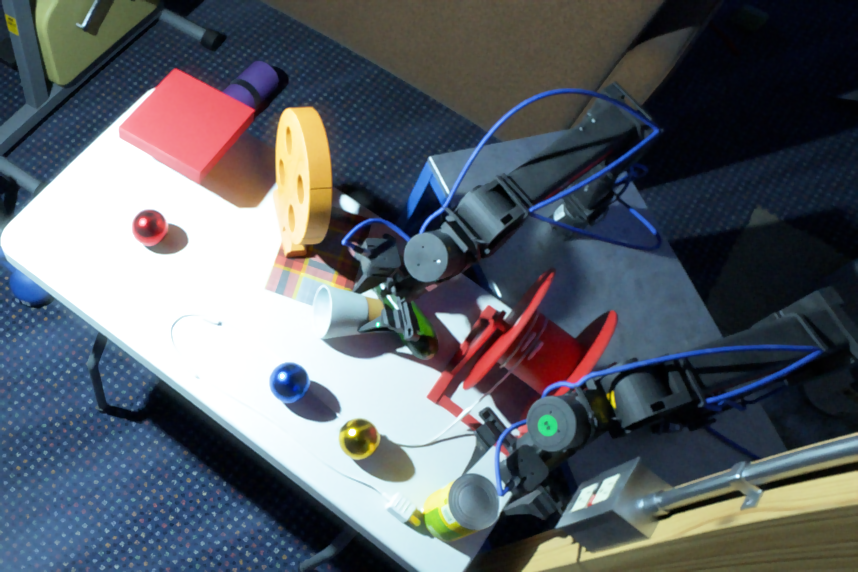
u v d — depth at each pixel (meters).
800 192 1.935
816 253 1.867
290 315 1.092
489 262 1.192
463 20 1.660
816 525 0.458
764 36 2.147
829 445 0.444
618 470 0.678
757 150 1.995
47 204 1.186
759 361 0.670
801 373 0.713
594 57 1.490
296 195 1.001
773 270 1.858
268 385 1.056
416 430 1.019
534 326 0.881
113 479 1.778
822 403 1.677
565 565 0.781
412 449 1.010
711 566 0.578
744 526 0.511
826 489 0.450
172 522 1.733
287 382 0.996
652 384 0.688
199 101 1.120
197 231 1.150
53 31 1.849
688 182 1.970
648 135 0.784
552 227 1.205
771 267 1.861
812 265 1.855
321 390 1.049
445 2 1.658
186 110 1.115
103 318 1.109
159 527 1.731
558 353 0.869
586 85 1.561
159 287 1.121
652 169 1.992
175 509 1.743
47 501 1.769
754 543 0.517
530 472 0.762
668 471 1.048
